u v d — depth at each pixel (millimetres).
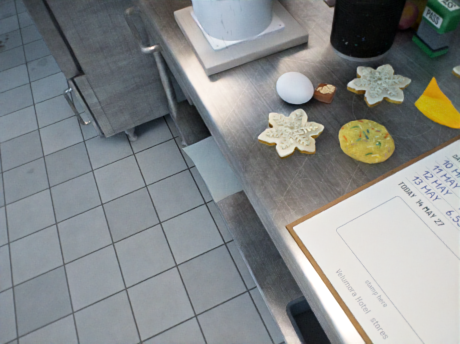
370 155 474
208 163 1372
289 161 495
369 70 561
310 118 534
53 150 1795
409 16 593
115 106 1535
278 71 598
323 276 399
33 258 1474
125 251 1449
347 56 593
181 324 1270
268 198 466
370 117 523
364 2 514
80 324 1307
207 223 1480
